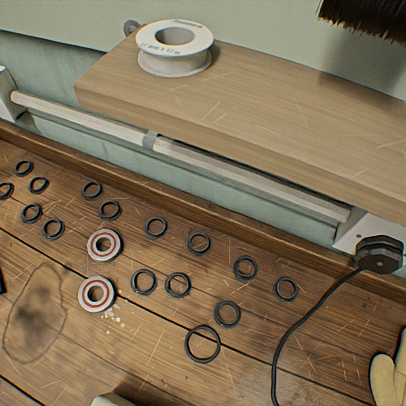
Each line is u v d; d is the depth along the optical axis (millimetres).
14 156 534
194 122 158
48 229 454
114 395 306
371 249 278
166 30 185
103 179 490
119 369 351
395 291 383
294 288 417
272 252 444
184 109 161
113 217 468
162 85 173
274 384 343
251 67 188
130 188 473
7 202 477
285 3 168
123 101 167
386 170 145
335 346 375
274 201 374
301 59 194
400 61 164
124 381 343
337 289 420
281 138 152
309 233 397
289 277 429
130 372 350
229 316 396
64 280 410
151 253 441
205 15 196
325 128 159
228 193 403
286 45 190
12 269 413
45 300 392
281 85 179
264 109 165
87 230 457
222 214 425
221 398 338
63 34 262
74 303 393
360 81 187
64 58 318
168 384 345
